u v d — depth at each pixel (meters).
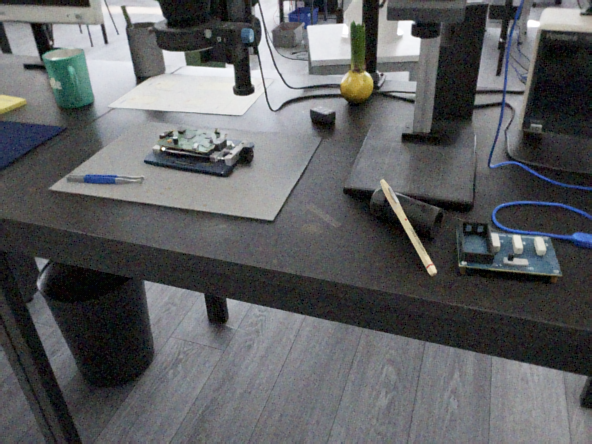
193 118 0.963
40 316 1.693
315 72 1.370
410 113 0.937
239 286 0.615
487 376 1.416
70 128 0.948
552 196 0.682
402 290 0.541
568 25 0.726
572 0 5.273
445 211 0.663
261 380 1.438
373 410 1.341
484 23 0.828
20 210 0.711
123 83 1.152
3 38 3.604
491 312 0.510
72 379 1.469
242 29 0.690
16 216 0.698
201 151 0.775
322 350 1.519
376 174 0.723
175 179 0.762
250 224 0.657
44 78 1.209
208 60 0.821
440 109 0.894
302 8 4.960
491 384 1.393
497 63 3.679
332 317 0.590
